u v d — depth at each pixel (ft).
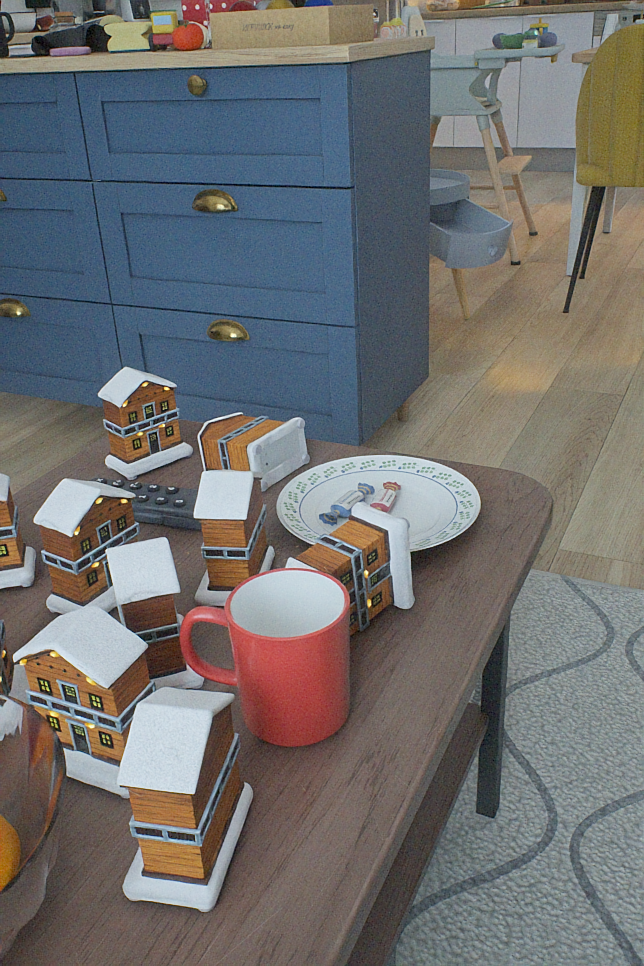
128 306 6.359
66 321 6.667
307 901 1.649
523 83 17.174
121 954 1.572
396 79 5.607
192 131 5.561
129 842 1.788
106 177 5.951
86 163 5.970
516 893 3.288
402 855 2.813
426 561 2.653
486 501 2.960
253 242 5.724
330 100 5.077
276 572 2.067
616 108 8.453
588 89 8.649
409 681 2.179
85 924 1.628
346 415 5.973
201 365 6.341
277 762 1.962
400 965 3.061
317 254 5.568
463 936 3.145
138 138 5.747
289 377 6.065
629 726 4.019
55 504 2.393
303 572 2.066
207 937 1.593
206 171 5.614
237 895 1.667
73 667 1.821
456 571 2.598
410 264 6.366
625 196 15.171
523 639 4.608
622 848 3.441
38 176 6.187
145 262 6.154
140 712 1.605
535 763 3.850
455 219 8.884
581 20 16.293
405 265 6.277
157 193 5.838
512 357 8.421
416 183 6.218
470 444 6.770
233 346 6.150
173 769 1.539
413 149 6.063
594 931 3.138
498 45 11.589
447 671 2.206
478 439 6.842
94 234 6.201
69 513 2.351
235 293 5.922
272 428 3.185
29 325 6.881
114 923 1.627
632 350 8.432
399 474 3.075
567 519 5.712
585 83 8.658
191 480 3.202
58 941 1.601
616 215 13.845
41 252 6.509
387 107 5.548
